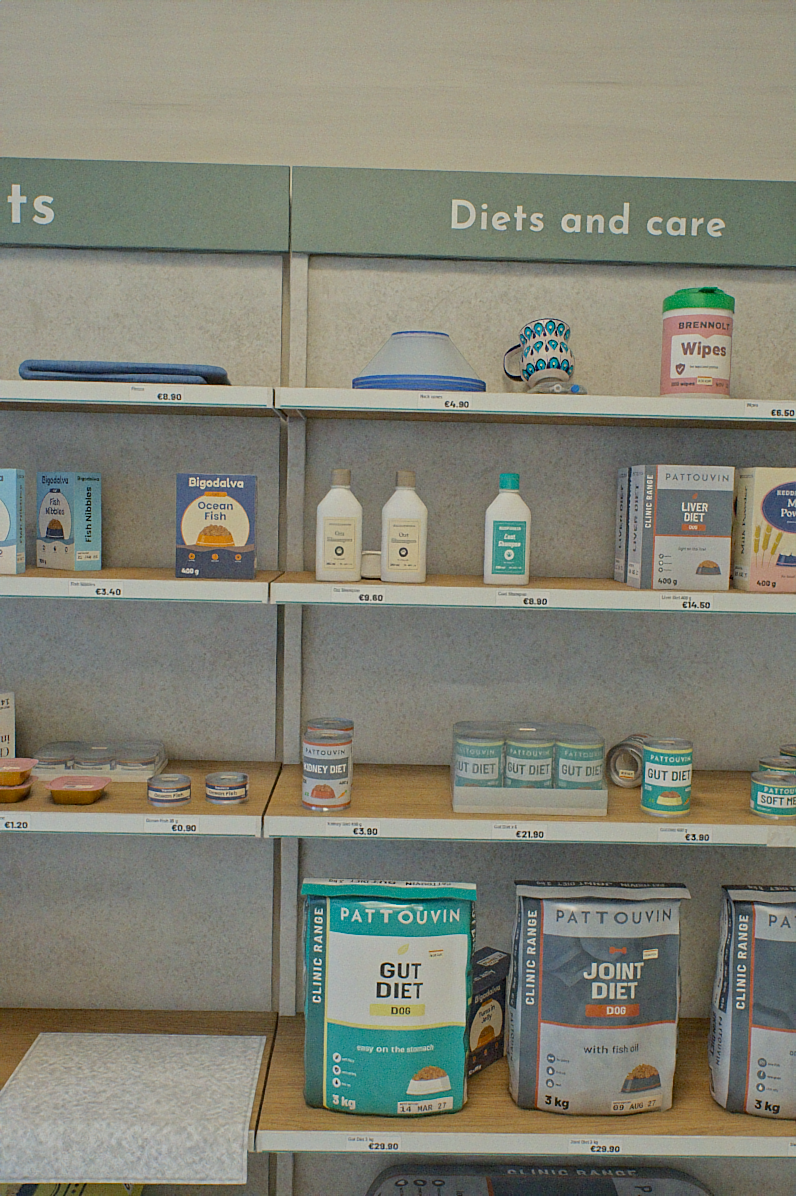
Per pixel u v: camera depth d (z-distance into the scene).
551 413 1.702
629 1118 1.728
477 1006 1.837
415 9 1.951
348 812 1.700
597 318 1.966
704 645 2.019
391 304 1.957
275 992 2.096
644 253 1.925
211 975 2.053
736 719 2.031
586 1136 1.676
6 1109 1.703
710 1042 1.772
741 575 1.782
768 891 1.724
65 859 2.029
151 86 1.954
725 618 2.015
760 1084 1.724
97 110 1.956
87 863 2.031
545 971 1.716
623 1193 1.972
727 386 1.787
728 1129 1.704
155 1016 2.029
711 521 1.742
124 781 1.847
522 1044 1.725
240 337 1.957
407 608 2.003
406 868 2.043
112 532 1.981
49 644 1.996
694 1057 1.925
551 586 1.755
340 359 1.963
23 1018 2.009
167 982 2.053
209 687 2.008
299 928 2.049
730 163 1.984
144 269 1.944
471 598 1.694
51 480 1.876
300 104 1.961
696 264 1.939
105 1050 1.891
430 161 1.974
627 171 1.982
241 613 1.998
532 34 1.959
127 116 1.957
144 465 1.972
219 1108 1.720
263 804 1.733
